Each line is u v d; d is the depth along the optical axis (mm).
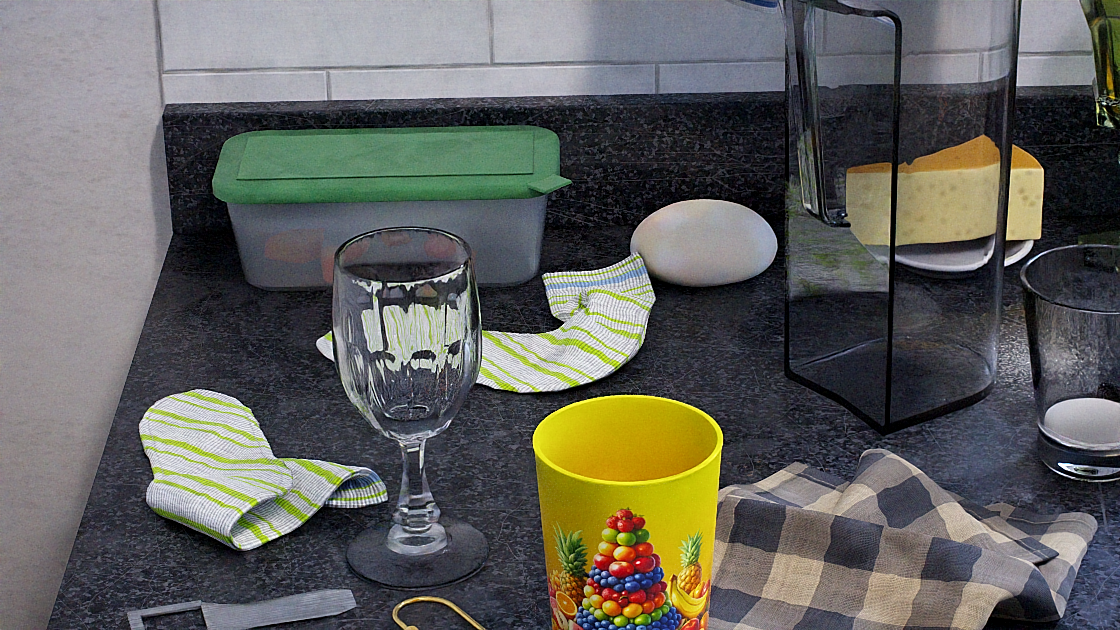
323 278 1596
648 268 1575
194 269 1612
